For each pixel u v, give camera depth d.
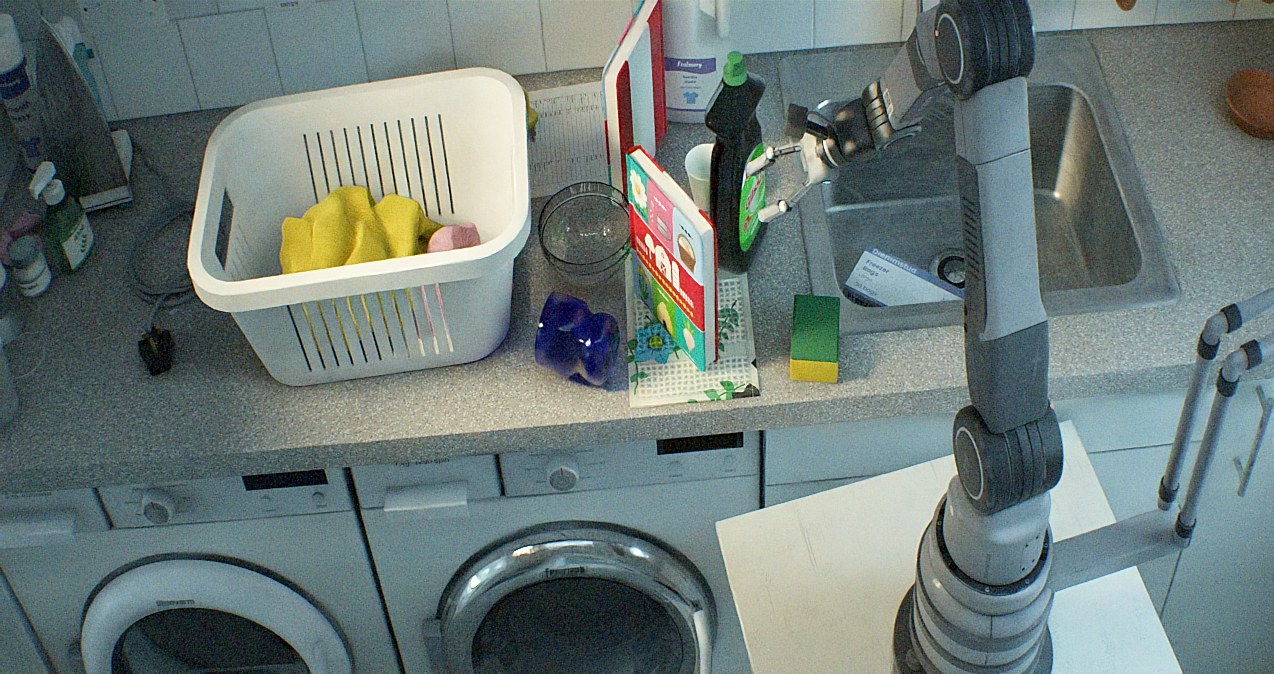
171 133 2.192
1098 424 1.911
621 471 1.925
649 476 1.935
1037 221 2.205
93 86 2.015
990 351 1.341
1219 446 1.957
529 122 2.087
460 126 1.927
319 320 1.756
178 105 2.211
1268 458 1.981
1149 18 2.202
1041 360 1.354
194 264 1.709
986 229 1.309
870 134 1.569
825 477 1.946
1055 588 1.521
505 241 1.698
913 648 1.634
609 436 1.810
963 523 1.451
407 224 1.896
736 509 1.995
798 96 2.143
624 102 1.904
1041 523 1.440
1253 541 2.104
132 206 2.094
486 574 2.003
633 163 1.755
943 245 2.185
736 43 2.201
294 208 1.962
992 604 1.473
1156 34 2.196
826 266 1.925
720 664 2.231
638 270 1.869
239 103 2.217
